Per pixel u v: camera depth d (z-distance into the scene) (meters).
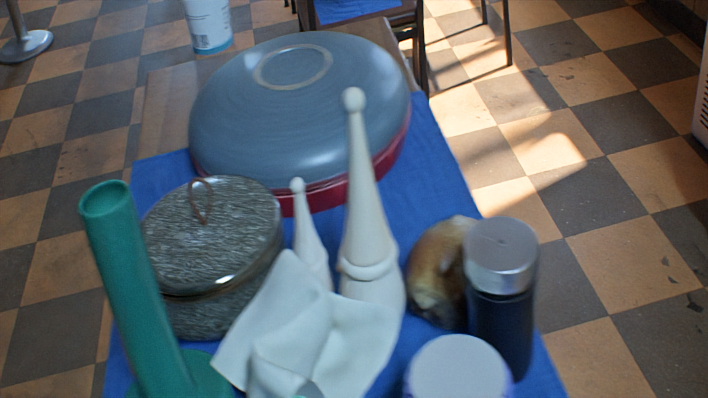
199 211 0.693
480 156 2.567
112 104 3.231
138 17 3.941
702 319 1.894
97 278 2.349
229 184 0.734
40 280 2.379
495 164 2.521
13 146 3.073
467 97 2.872
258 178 0.787
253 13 3.766
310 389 0.571
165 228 0.694
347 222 0.628
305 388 0.572
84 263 2.415
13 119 3.258
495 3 3.473
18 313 2.272
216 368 0.619
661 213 2.221
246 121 0.816
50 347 2.140
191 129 0.866
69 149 2.988
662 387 1.757
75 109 3.245
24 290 2.352
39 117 3.236
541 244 2.192
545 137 2.601
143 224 0.707
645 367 1.808
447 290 0.640
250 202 0.707
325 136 0.790
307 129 0.794
